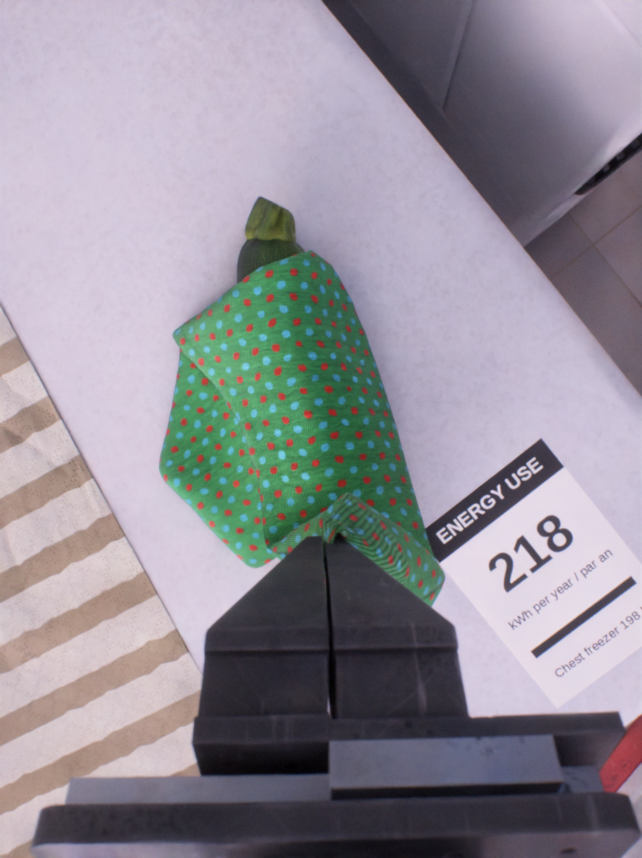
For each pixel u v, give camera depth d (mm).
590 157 398
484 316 320
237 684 132
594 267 1137
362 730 122
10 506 339
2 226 332
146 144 325
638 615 324
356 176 320
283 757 124
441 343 322
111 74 324
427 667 134
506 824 110
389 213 320
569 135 400
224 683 132
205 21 320
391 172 319
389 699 129
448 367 323
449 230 319
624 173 1124
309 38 317
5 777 349
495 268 319
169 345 331
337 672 134
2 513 340
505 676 330
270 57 319
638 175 1123
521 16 355
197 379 327
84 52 324
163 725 342
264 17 318
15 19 326
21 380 335
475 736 121
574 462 322
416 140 318
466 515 326
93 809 111
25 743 348
